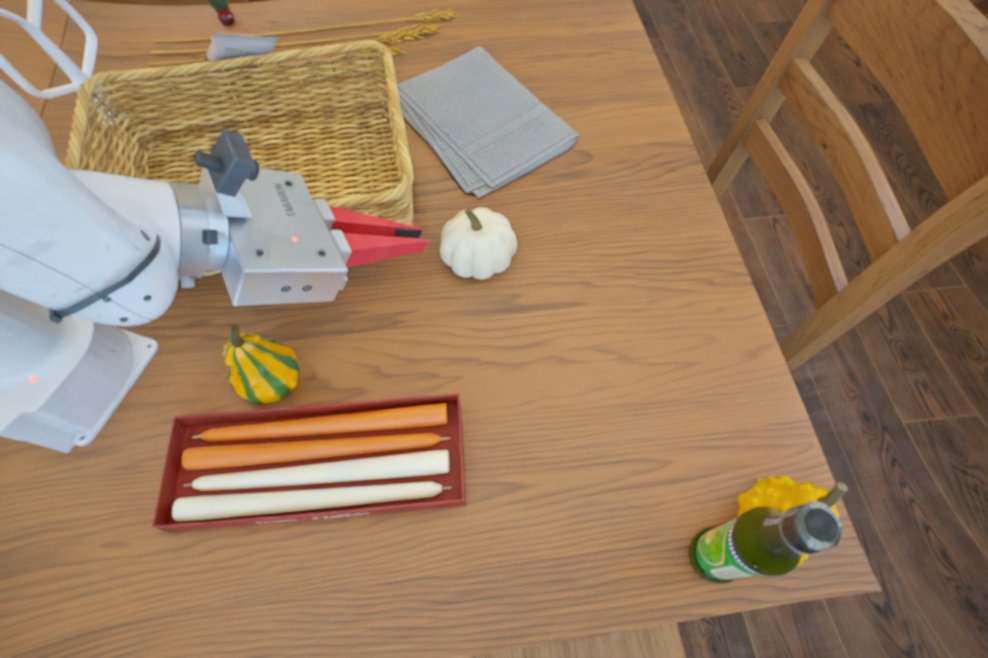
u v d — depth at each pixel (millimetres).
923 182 1742
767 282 1562
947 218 564
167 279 382
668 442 567
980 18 585
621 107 807
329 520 532
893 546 1227
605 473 552
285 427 556
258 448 542
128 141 718
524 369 607
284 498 520
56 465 558
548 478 550
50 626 494
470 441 568
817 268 766
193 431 572
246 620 491
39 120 334
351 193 722
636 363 610
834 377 1422
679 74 1991
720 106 1910
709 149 1811
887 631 1151
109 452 564
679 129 785
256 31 896
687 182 737
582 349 619
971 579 1203
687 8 2185
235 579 507
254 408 586
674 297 651
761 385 597
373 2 933
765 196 1715
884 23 652
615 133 782
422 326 633
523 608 495
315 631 486
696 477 550
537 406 586
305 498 521
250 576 508
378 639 484
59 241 314
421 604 497
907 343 1469
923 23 614
